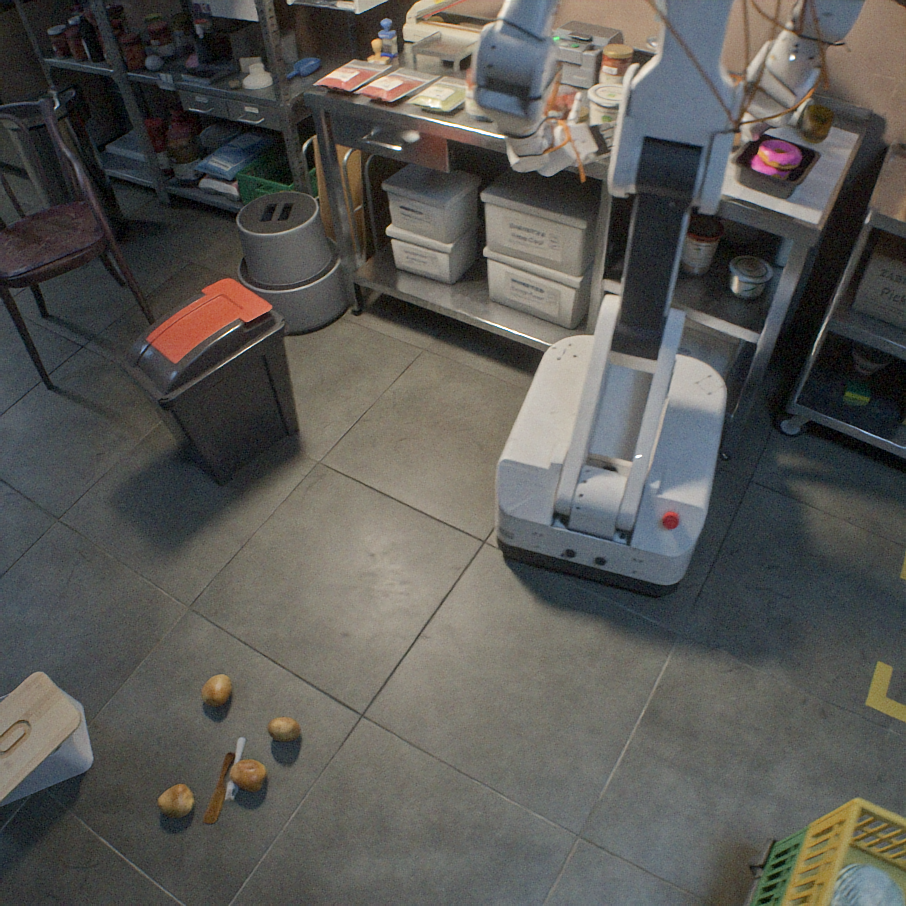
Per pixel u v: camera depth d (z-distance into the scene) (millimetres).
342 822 1592
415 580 1983
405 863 1540
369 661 1837
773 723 1738
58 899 1451
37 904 1440
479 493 2163
